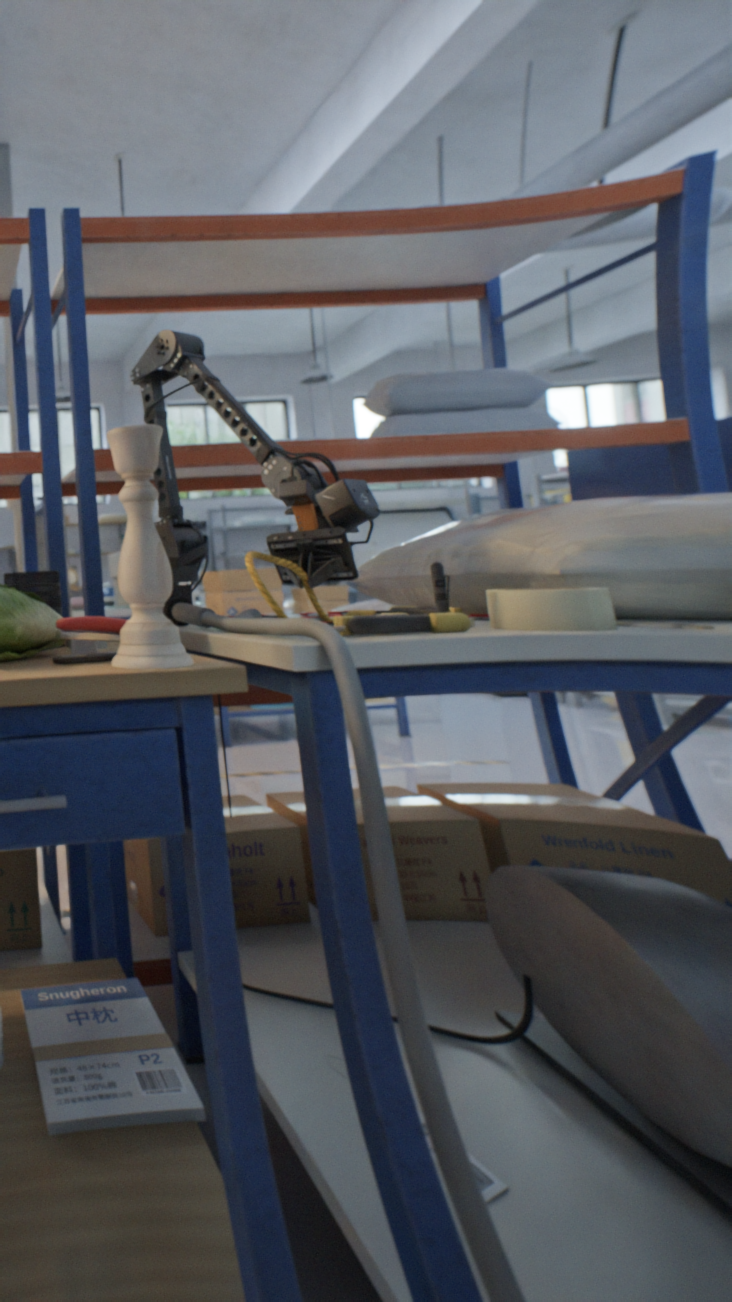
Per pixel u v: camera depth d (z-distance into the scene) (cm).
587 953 107.1
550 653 83.2
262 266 190.7
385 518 955.5
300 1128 98.4
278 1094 102.9
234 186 571.8
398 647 81.7
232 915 79.8
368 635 89.0
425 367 1012.3
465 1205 70.7
